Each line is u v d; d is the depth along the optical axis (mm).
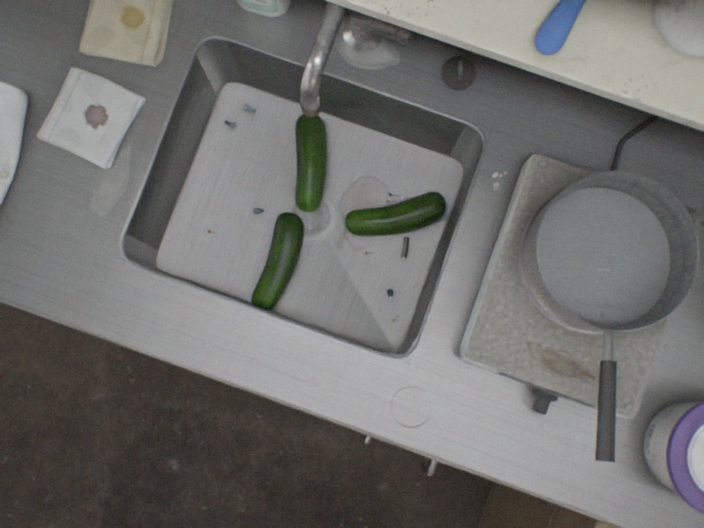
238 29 1161
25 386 2009
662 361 1117
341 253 1323
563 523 1312
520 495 1620
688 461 983
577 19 811
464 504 1980
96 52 1146
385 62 1157
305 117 1302
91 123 1141
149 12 1151
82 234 1135
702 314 1123
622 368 1045
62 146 1139
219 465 1990
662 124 1147
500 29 810
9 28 1162
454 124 1171
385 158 1337
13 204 1139
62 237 1134
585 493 1101
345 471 1988
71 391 2007
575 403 1112
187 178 1334
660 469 1039
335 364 1117
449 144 1276
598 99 1151
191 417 2001
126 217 1137
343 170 1335
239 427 1998
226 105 1346
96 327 1123
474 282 1127
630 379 1043
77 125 1140
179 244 1324
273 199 1331
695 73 805
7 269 1130
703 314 1123
